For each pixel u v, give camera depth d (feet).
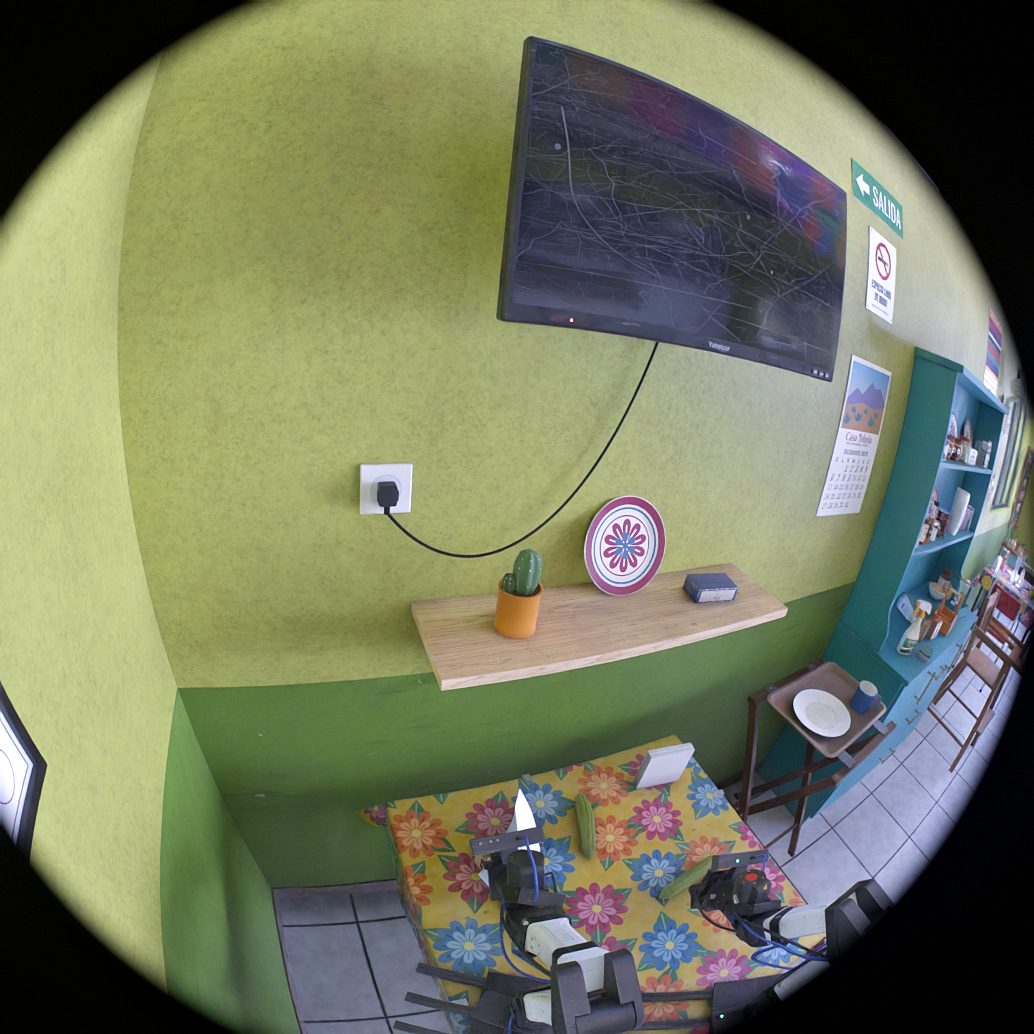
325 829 3.885
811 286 2.377
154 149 1.567
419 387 2.589
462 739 3.806
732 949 2.140
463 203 2.229
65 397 1.441
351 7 1.481
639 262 2.042
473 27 1.722
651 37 1.914
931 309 3.726
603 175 1.814
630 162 1.811
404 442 2.690
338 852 4.108
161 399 2.166
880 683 4.502
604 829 3.280
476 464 2.871
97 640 1.698
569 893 2.759
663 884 2.775
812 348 2.568
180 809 2.279
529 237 1.866
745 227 2.098
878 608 4.656
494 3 1.650
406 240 2.238
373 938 4.037
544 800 3.540
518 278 1.932
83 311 1.488
